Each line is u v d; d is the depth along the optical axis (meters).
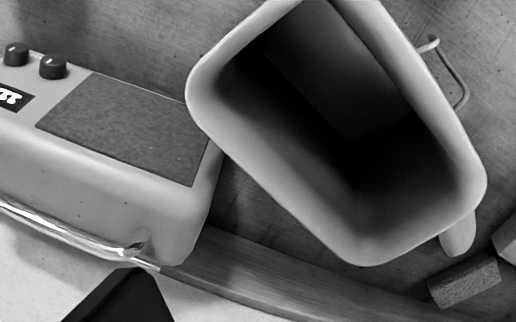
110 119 0.295
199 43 0.350
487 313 0.559
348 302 0.474
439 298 0.490
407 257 0.485
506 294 0.526
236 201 0.454
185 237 0.281
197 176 0.286
